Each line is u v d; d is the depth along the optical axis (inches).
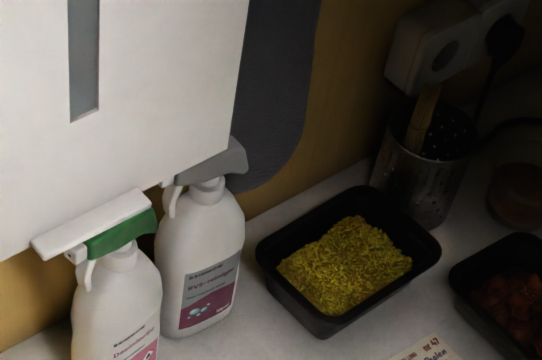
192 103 31.85
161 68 29.78
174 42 29.31
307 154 48.89
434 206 48.45
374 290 45.78
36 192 30.33
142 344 41.77
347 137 50.07
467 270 46.87
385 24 45.00
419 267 45.54
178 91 31.01
